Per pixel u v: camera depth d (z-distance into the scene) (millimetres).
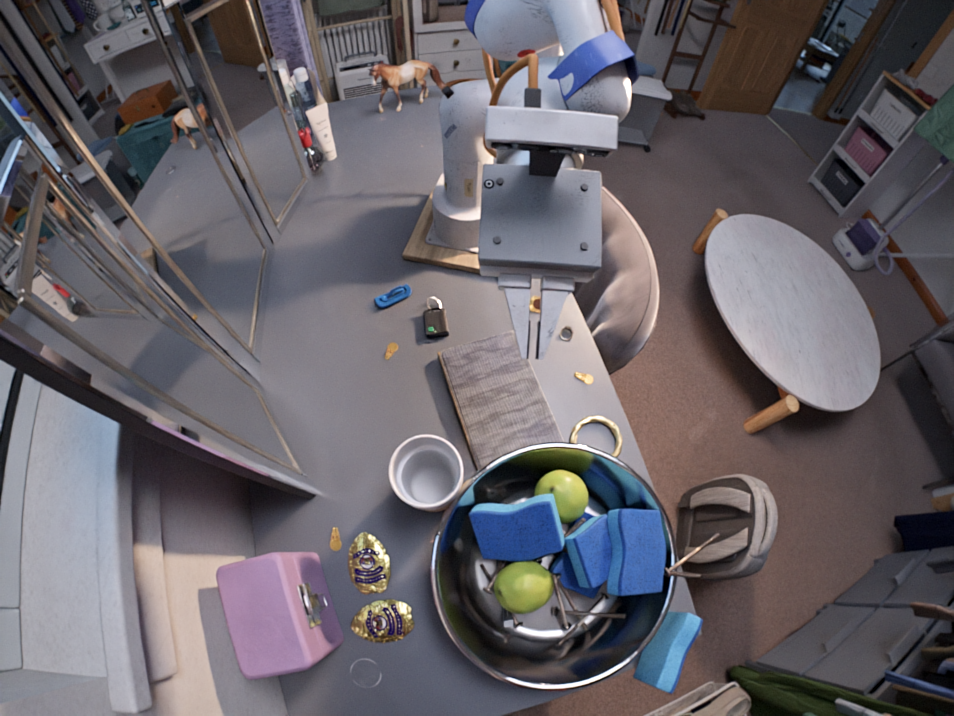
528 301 315
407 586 449
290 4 668
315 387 572
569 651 389
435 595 383
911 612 590
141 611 230
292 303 642
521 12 252
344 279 666
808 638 810
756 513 779
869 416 1322
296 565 379
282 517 481
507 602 390
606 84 251
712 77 2217
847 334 1211
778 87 2343
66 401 270
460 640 361
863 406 1347
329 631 378
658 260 1676
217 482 452
